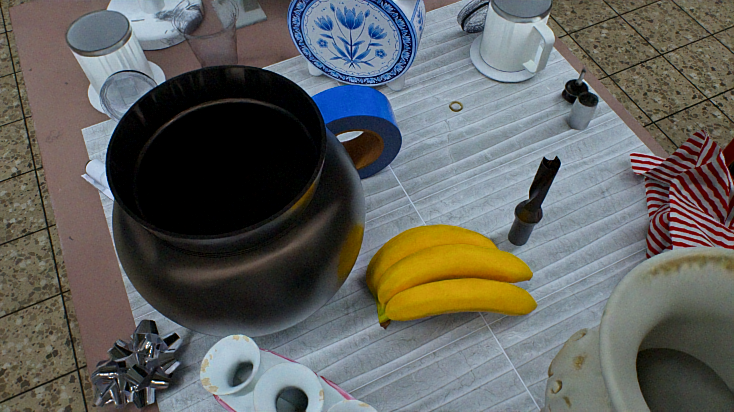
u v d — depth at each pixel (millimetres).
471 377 622
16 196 1869
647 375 503
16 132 2010
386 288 607
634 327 353
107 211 738
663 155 778
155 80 847
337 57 799
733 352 391
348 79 830
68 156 788
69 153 790
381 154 721
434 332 649
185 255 479
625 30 2251
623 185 751
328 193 516
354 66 805
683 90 2082
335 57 800
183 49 895
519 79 842
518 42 797
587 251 700
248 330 523
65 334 1621
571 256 697
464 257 599
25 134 2005
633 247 703
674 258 363
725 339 389
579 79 796
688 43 2209
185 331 652
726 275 365
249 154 685
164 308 513
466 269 602
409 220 726
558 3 2338
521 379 620
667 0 2341
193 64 878
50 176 770
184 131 625
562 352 446
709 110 2031
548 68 863
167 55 889
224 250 468
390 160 737
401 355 635
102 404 585
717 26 2258
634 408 319
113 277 691
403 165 771
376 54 775
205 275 480
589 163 770
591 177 758
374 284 637
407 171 766
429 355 635
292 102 537
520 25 772
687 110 2032
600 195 743
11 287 1699
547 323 653
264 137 670
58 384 1548
